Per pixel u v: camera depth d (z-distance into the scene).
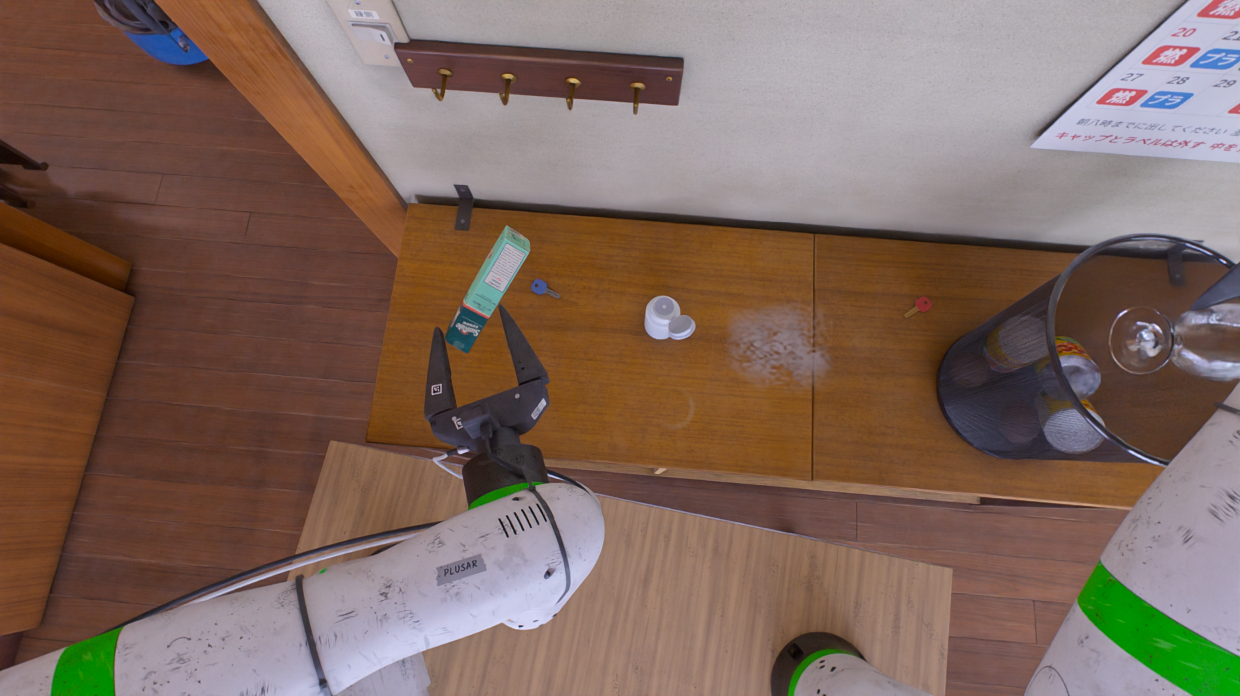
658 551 1.010
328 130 0.967
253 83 0.864
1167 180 0.932
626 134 0.937
